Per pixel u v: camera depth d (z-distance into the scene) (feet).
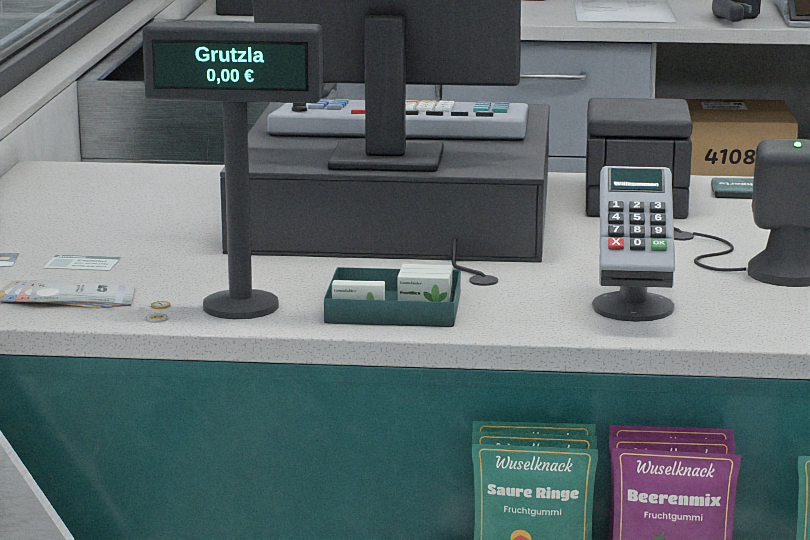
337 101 8.593
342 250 7.726
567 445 6.577
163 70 6.804
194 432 6.961
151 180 8.917
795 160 7.248
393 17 7.586
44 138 9.731
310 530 7.044
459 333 6.850
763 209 7.361
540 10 13.373
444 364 6.787
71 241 7.964
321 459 6.948
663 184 7.097
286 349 6.825
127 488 7.058
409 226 7.667
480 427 6.695
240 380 6.878
